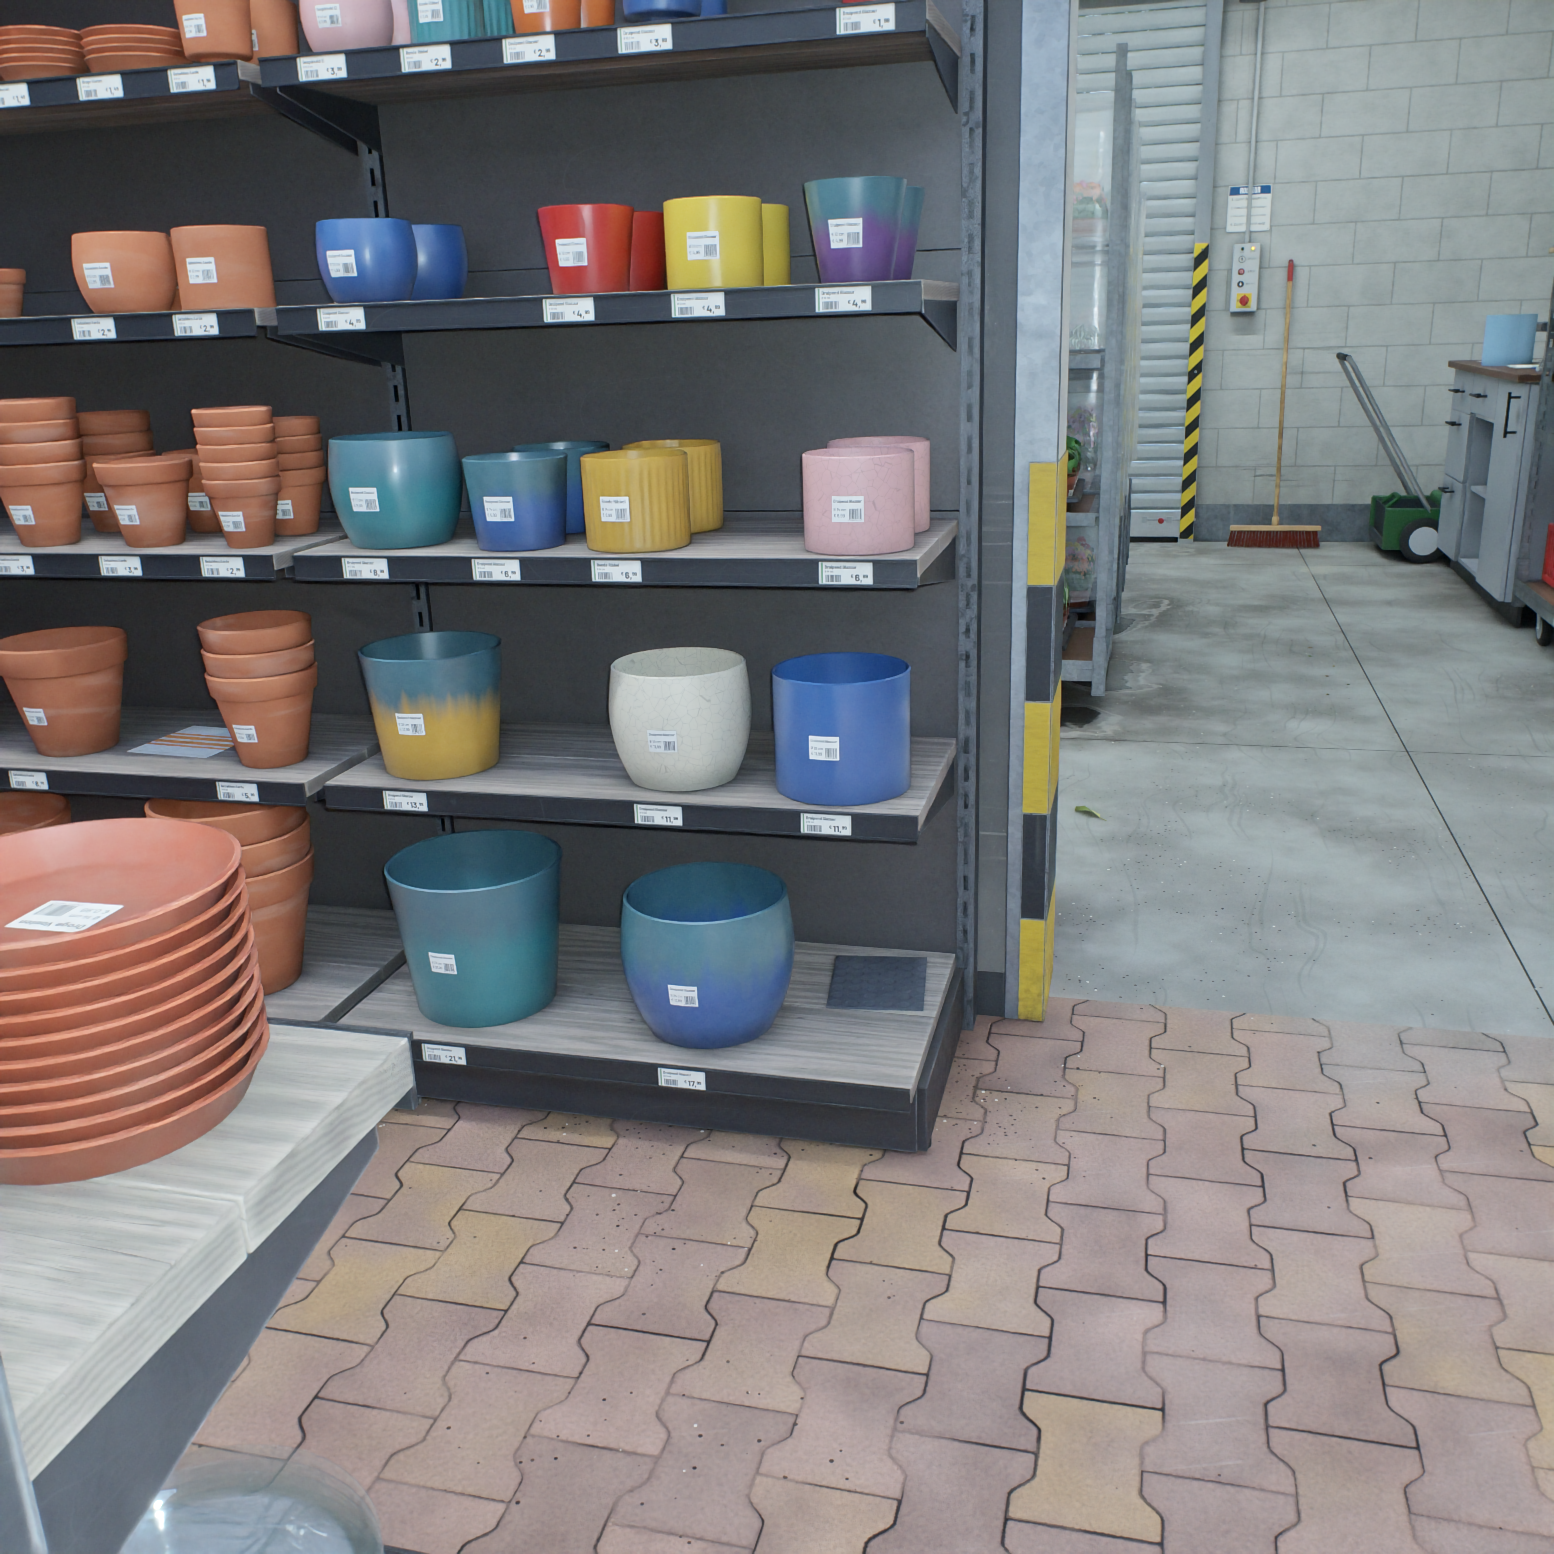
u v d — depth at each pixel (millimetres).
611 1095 2319
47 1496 468
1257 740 4257
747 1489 1598
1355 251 7242
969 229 2192
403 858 2434
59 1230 541
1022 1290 1906
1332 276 7302
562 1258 2005
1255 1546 1501
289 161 2447
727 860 2635
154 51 2158
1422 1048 2482
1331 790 3801
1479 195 7032
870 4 1834
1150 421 7671
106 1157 567
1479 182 7016
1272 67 7092
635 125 2283
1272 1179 2127
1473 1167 2138
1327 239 7257
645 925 2196
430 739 2281
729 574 2031
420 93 2261
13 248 2630
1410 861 3304
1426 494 7496
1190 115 7188
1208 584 6646
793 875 2610
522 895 2291
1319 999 2669
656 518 2078
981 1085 2414
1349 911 3047
